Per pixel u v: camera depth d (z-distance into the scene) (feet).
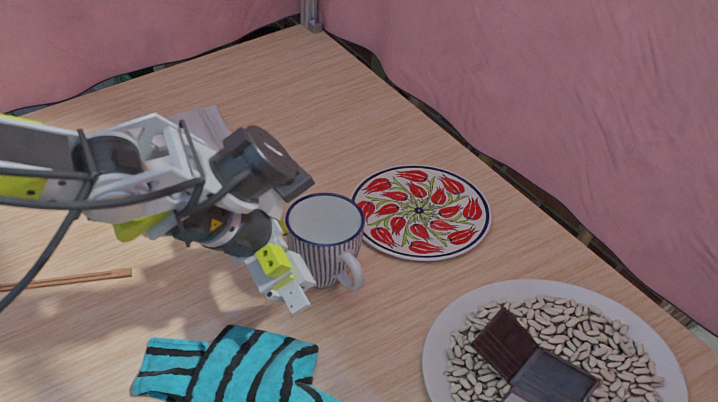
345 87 3.695
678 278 2.712
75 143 1.988
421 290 2.877
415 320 2.788
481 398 2.492
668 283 2.765
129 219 1.982
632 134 2.599
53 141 1.913
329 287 2.894
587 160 2.887
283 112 3.579
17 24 3.233
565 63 2.726
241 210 2.103
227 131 3.320
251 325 2.785
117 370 2.669
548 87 2.859
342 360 2.681
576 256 2.974
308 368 2.558
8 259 3.013
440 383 2.571
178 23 3.658
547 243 3.020
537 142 3.072
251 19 3.943
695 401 2.552
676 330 2.740
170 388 2.540
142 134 2.052
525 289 2.818
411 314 2.806
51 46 3.395
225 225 2.225
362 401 2.573
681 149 2.435
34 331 2.784
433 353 2.639
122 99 3.663
